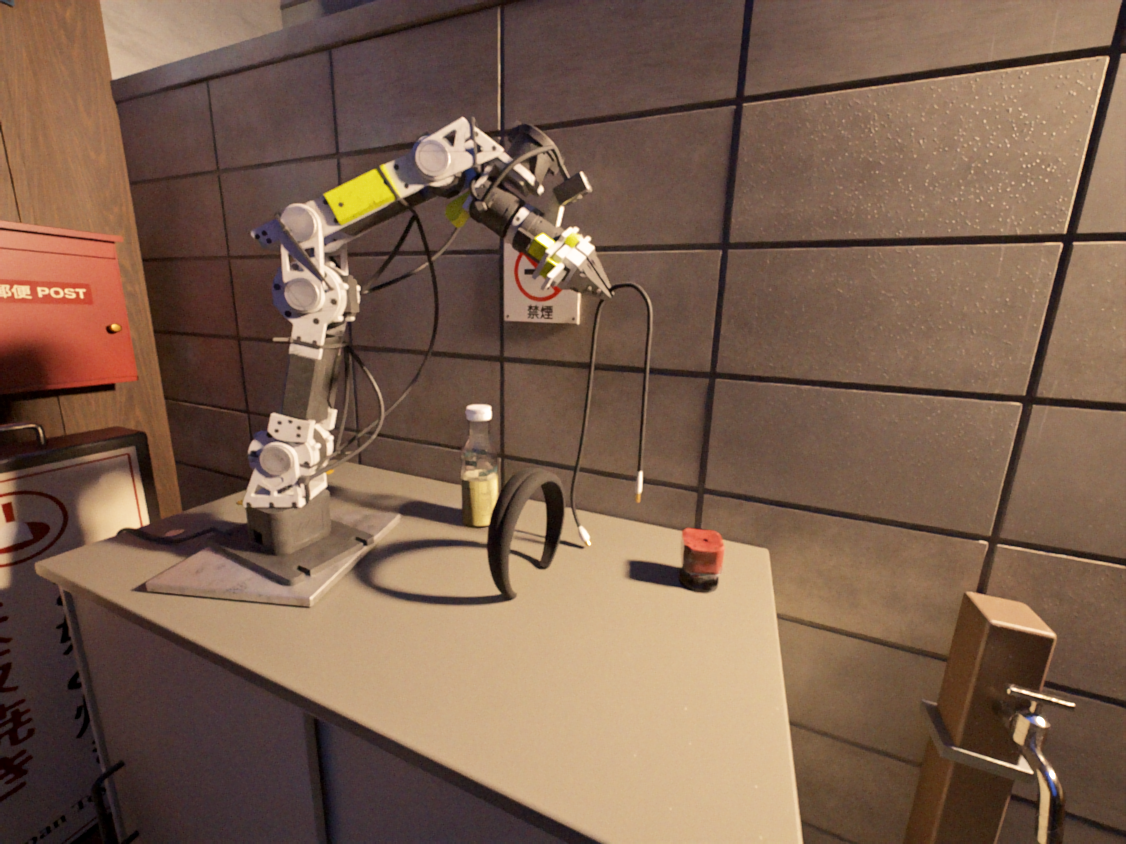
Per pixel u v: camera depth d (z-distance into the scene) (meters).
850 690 0.696
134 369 1.115
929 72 0.534
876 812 0.715
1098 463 0.537
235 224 1.034
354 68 0.834
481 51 0.735
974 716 0.570
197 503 1.308
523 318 0.791
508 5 0.706
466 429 0.888
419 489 0.883
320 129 0.891
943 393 0.586
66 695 0.817
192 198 1.075
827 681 0.707
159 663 0.555
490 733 0.378
